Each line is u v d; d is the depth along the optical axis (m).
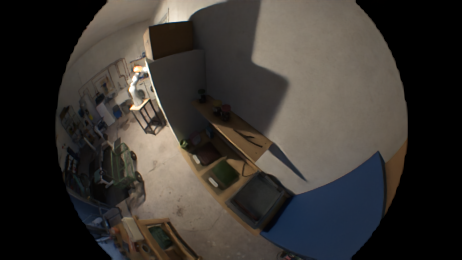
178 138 1.037
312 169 0.478
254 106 0.621
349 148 0.261
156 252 0.286
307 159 0.486
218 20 0.422
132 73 2.299
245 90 0.608
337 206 0.205
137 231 0.349
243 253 0.812
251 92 0.582
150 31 0.333
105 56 1.020
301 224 0.324
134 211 0.937
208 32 0.533
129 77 2.212
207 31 0.532
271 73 0.428
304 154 0.491
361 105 0.170
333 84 0.242
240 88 0.629
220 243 0.936
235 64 0.551
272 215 0.674
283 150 0.607
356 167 0.233
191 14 0.504
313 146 0.427
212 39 0.551
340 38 0.123
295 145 0.518
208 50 0.641
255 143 0.624
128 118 2.443
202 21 0.496
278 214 0.644
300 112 0.414
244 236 1.041
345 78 0.190
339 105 0.254
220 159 1.034
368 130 0.162
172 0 0.479
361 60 0.099
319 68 0.257
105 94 1.710
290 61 0.331
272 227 0.524
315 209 0.333
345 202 0.175
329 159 0.368
